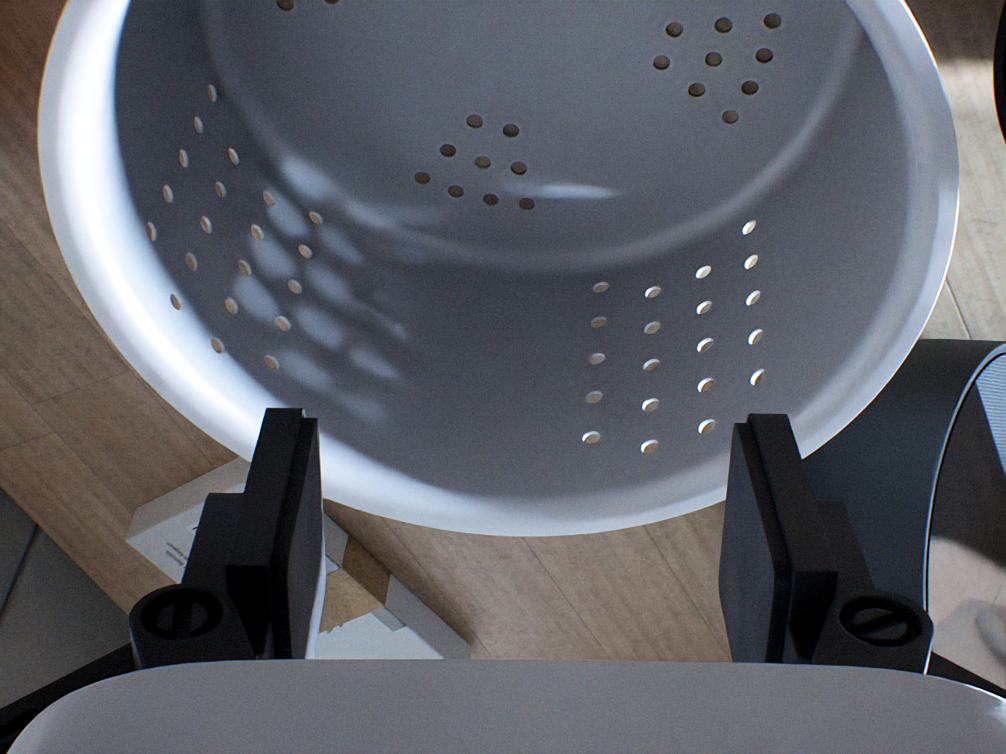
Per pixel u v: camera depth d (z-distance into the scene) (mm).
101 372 519
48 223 478
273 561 187
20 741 144
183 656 172
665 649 592
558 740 140
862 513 417
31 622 588
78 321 504
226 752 139
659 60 423
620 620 583
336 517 557
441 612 588
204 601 184
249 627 186
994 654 449
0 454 550
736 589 215
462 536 559
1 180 469
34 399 530
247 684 147
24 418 537
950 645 421
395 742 140
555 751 139
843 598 184
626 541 553
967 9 405
